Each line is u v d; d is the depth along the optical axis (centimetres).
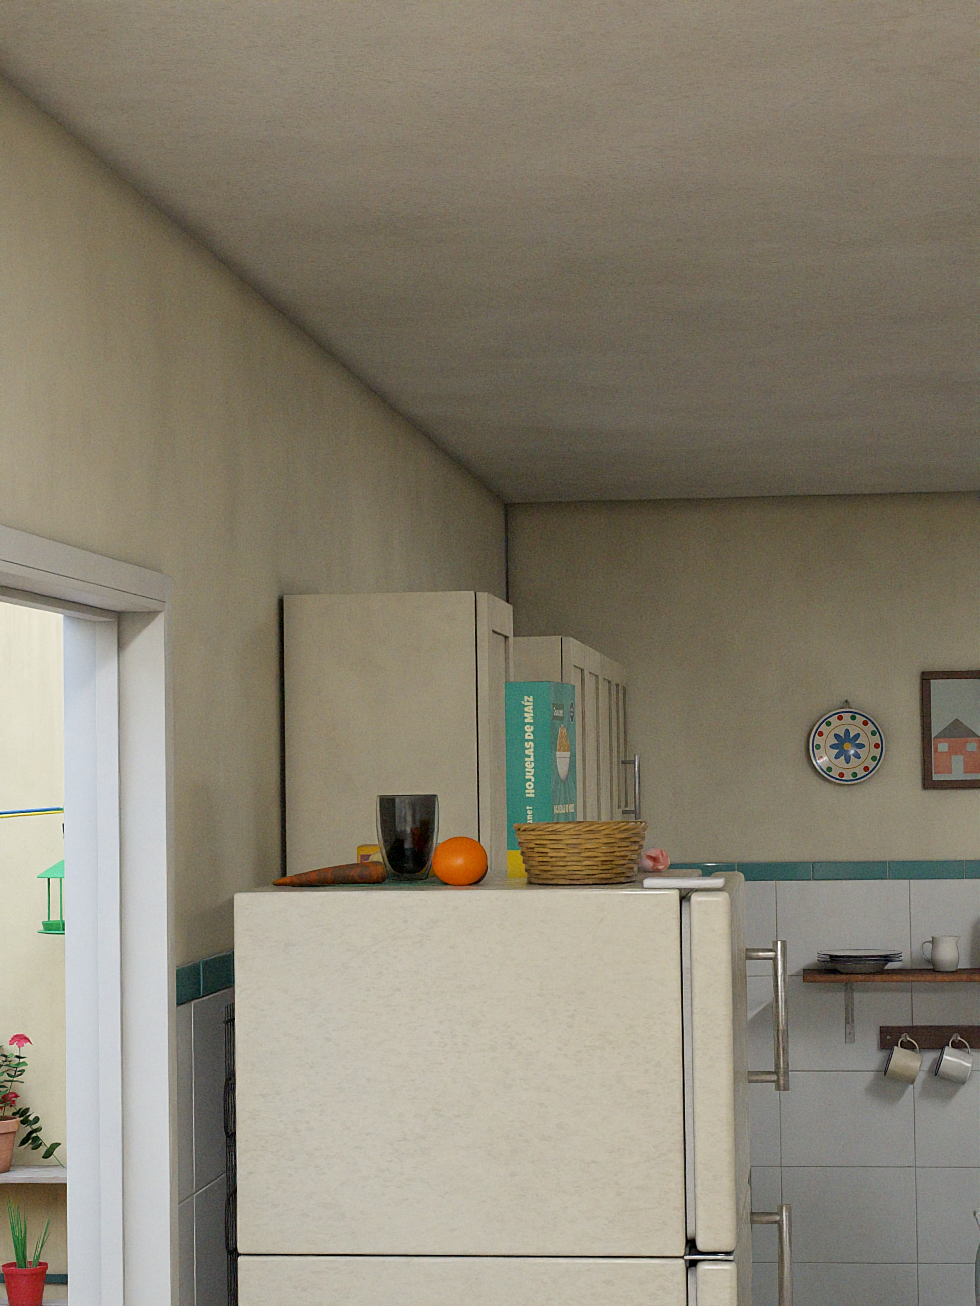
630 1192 351.0
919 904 740.7
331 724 434.2
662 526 753.5
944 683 742.0
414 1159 354.4
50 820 769.6
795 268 410.1
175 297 369.3
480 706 431.7
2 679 772.8
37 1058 767.3
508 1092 353.4
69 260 316.7
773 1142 742.7
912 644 744.3
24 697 771.9
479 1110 353.7
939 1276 736.2
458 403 553.5
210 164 335.2
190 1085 366.2
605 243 388.7
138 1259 350.8
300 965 357.2
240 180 344.4
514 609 757.4
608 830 364.3
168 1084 351.3
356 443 513.8
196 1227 368.1
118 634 353.9
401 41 280.4
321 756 434.2
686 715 750.7
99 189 330.8
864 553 746.8
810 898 744.1
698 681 750.7
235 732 402.0
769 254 398.7
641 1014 351.8
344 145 326.1
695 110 311.4
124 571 333.9
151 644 353.8
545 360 497.7
